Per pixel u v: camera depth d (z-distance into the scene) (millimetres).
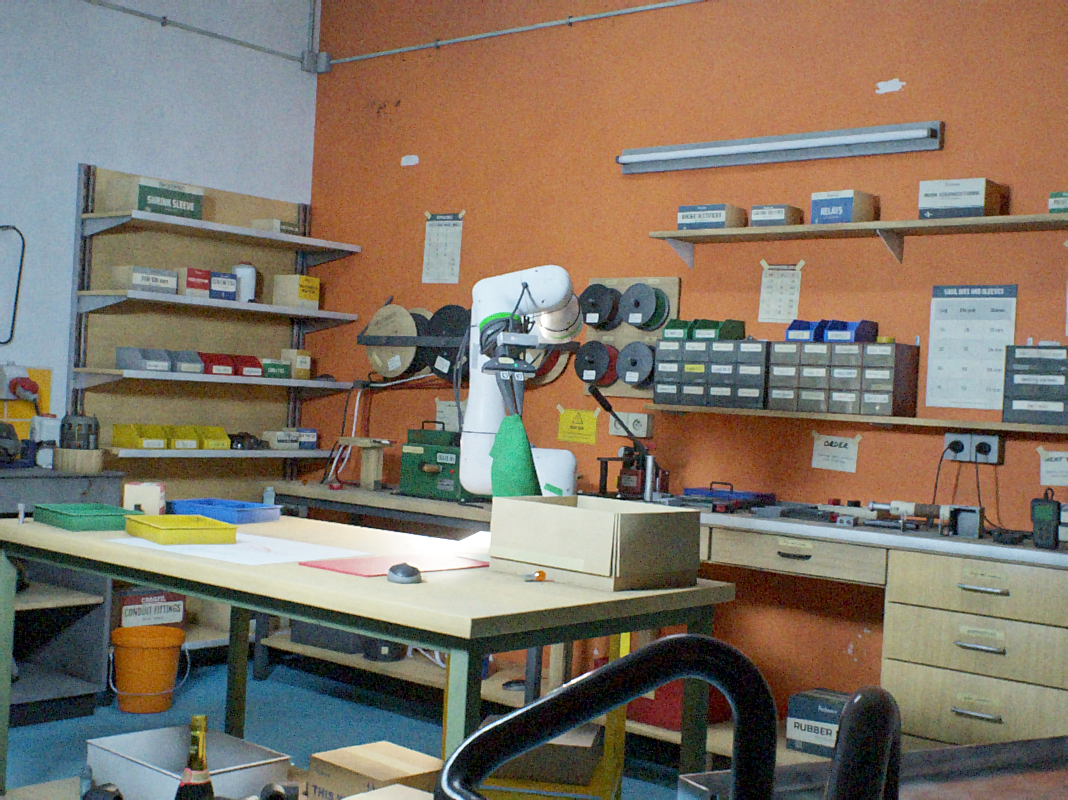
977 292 4255
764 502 4411
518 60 5521
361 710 5151
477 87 5662
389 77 6004
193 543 2995
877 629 4438
